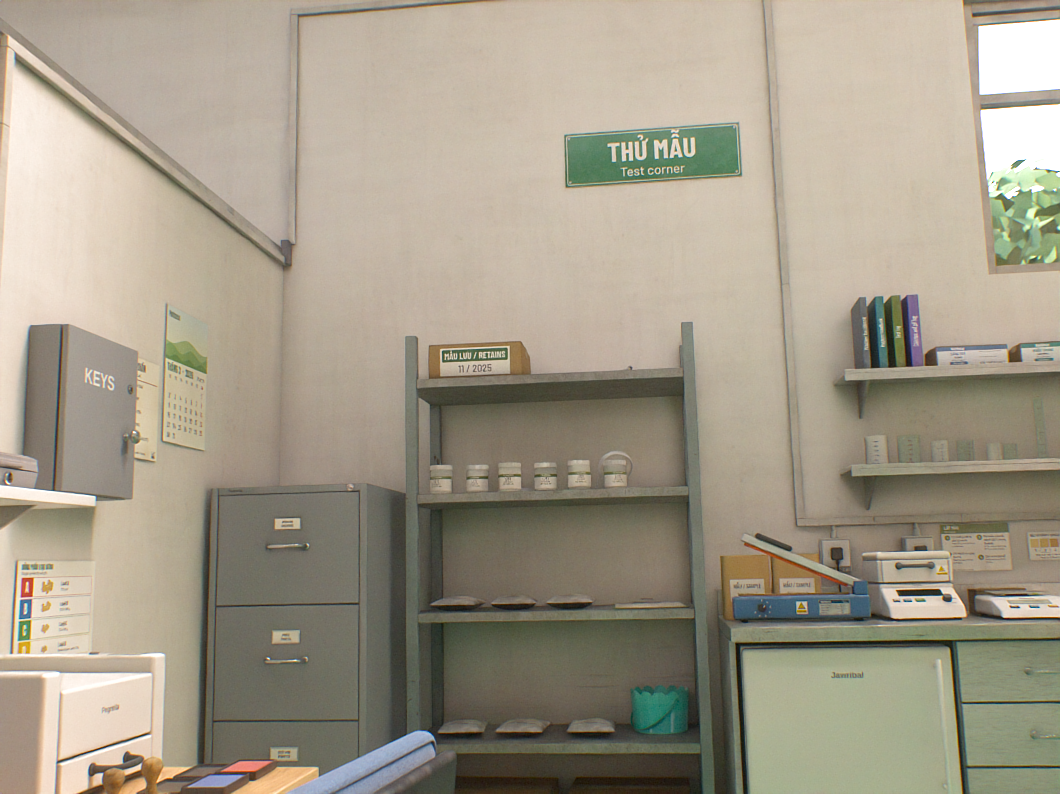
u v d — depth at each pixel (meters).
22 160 2.226
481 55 3.815
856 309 3.371
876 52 3.629
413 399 3.239
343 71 3.875
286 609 2.950
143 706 1.796
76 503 1.835
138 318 2.699
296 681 2.915
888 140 3.576
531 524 3.524
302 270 3.772
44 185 2.303
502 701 3.445
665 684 3.388
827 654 2.750
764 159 3.620
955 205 3.512
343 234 3.774
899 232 3.522
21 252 2.209
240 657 2.946
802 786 2.707
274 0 3.957
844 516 3.400
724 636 3.054
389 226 3.756
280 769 1.833
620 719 3.389
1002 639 2.720
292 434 3.680
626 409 3.545
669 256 3.609
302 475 3.652
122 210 2.640
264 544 2.988
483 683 3.462
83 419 2.251
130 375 2.460
